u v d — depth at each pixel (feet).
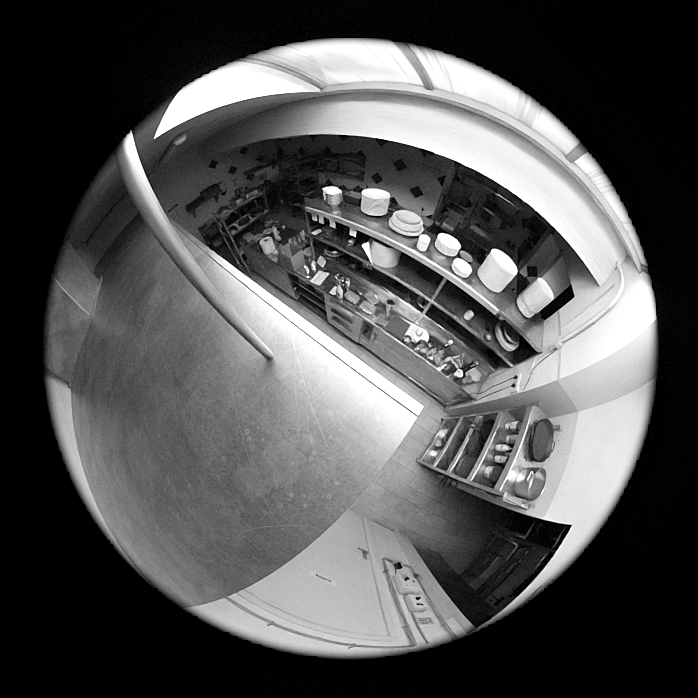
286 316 0.733
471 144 1.721
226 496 0.459
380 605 1.211
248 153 8.186
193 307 0.750
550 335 3.321
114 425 0.447
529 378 3.563
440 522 6.044
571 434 2.062
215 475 0.486
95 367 0.551
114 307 0.784
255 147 8.112
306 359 0.670
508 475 2.491
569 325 2.552
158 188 4.518
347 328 8.217
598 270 1.223
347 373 0.655
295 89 1.033
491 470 3.273
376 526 5.869
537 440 2.659
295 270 7.401
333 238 6.124
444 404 7.911
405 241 4.482
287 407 0.605
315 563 2.249
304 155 9.394
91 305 0.740
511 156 1.332
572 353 2.211
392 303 6.553
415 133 2.196
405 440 7.766
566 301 6.114
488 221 8.585
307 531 0.438
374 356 9.215
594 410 1.557
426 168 6.652
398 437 0.577
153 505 0.337
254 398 0.610
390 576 2.369
